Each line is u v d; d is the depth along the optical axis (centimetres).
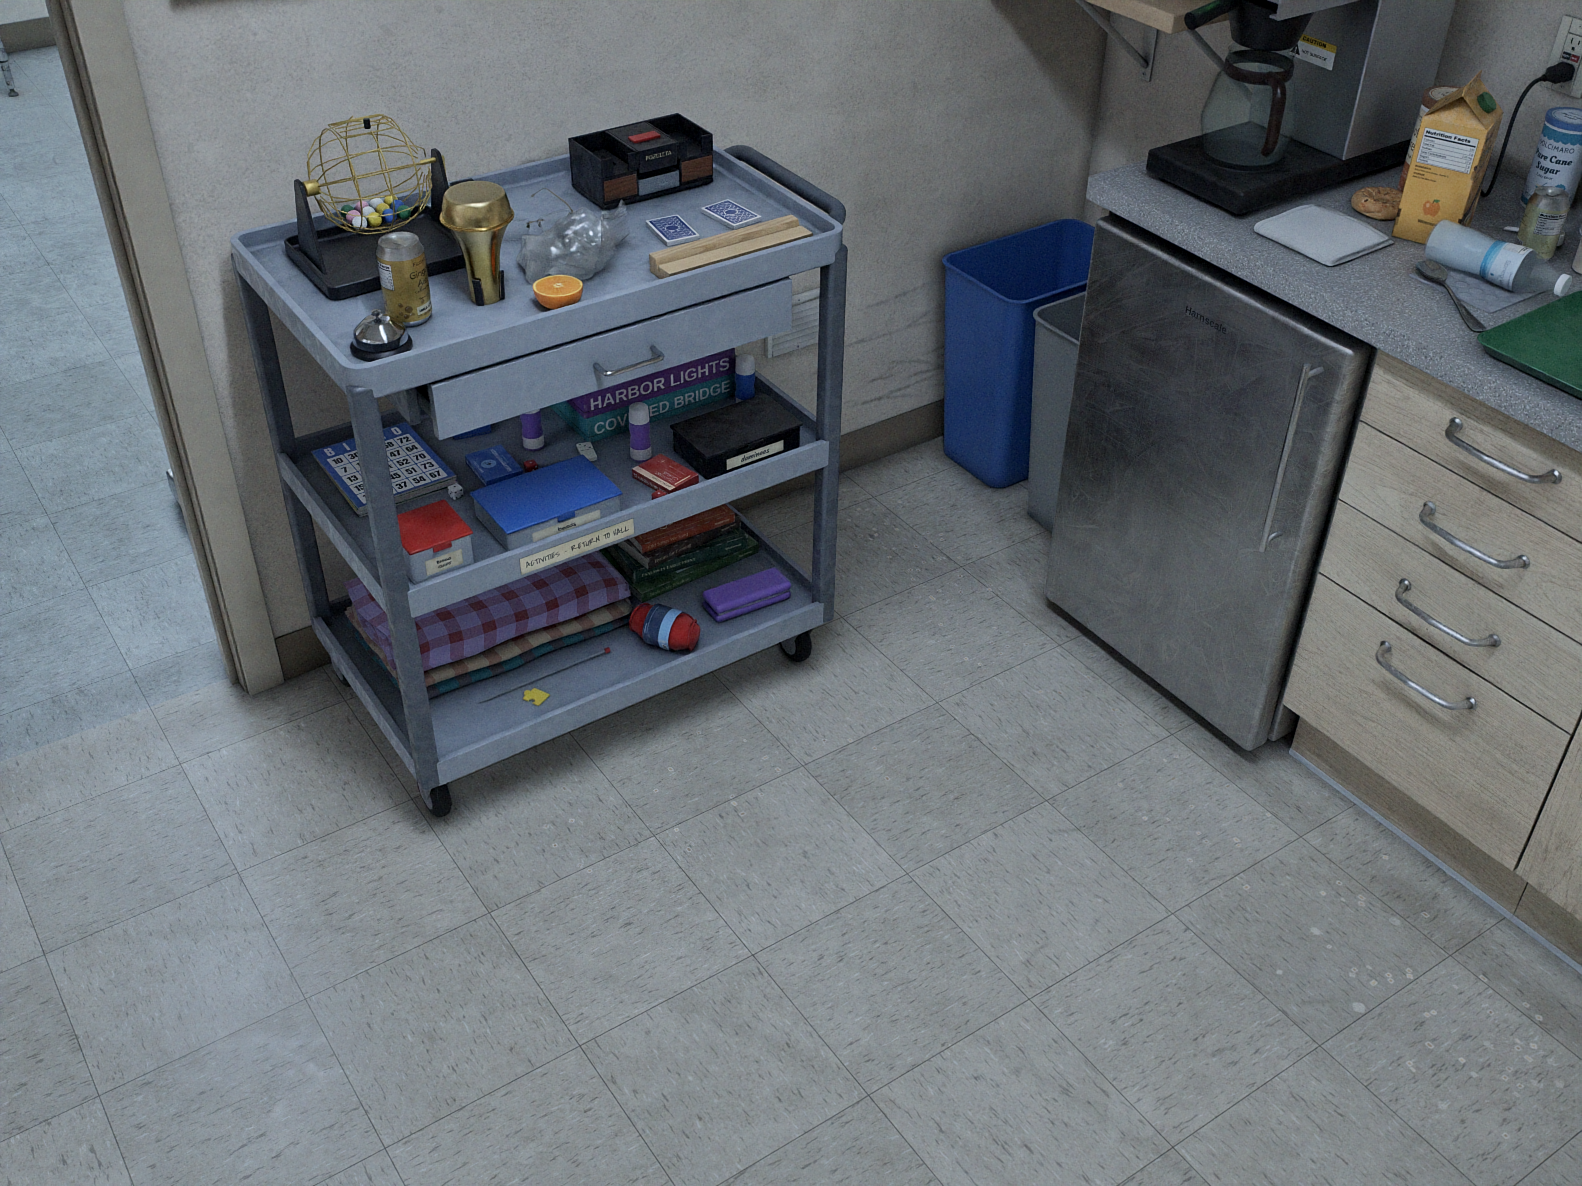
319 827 267.6
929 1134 222.6
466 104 258.8
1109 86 337.9
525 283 236.3
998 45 317.6
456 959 245.9
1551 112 248.8
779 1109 225.5
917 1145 221.2
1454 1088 229.9
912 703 294.7
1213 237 245.4
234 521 272.8
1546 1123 225.5
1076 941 250.5
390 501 223.6
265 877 258.6
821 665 303.0
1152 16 262.3
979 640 309.7
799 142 301.7
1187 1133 223.4
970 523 341.1
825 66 296.0
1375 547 244.2
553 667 278.4
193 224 243.3
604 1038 234.7
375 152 254.1
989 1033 236.3
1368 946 250.5
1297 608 261.3
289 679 297.6
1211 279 248.9
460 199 220.3
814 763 281.6
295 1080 228.2
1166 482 273.0
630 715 291.0
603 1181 216.2
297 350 264.2
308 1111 224.2
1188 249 250.3
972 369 340.2
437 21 248.8
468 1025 236.2
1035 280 355.1
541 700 271.1
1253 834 269.4
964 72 316.2
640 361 236.0
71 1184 214.7
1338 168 257.6
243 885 257.2
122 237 241.8
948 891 258.3
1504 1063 233.4
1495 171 253.7
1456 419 223.5
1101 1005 240.7
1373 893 259.3
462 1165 217.8
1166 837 268.6
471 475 263.4
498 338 219.8
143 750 281.8
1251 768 282.2
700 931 251.0
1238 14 241.4
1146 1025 237.9
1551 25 252.8
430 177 236.5
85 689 294.5
